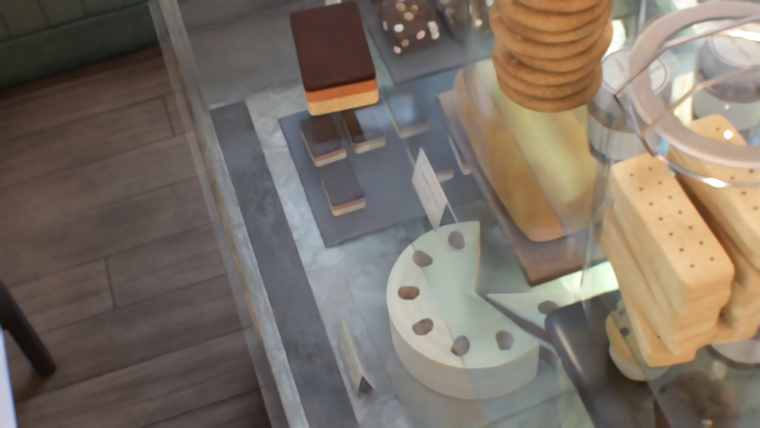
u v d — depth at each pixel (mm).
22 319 1890
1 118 2473
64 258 2207
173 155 2357
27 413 1992
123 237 2228
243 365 2016
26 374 2044
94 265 2190
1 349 1812
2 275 2194
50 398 2007
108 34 2510
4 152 2406
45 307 2136
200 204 2265
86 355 2059
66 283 2168
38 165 2373
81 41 2500
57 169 2360
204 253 2185
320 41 644
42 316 2123
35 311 2132
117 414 1974
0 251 2233
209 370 2015
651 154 412
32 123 2454
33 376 2040
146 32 2542
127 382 2014
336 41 643
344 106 640
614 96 415
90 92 2500
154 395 1992
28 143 2417
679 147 397
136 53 2569
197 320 2086
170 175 2322
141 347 2059
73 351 2067
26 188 2334
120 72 2533
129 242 2218
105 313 2115
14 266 2205
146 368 2030
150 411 1973
